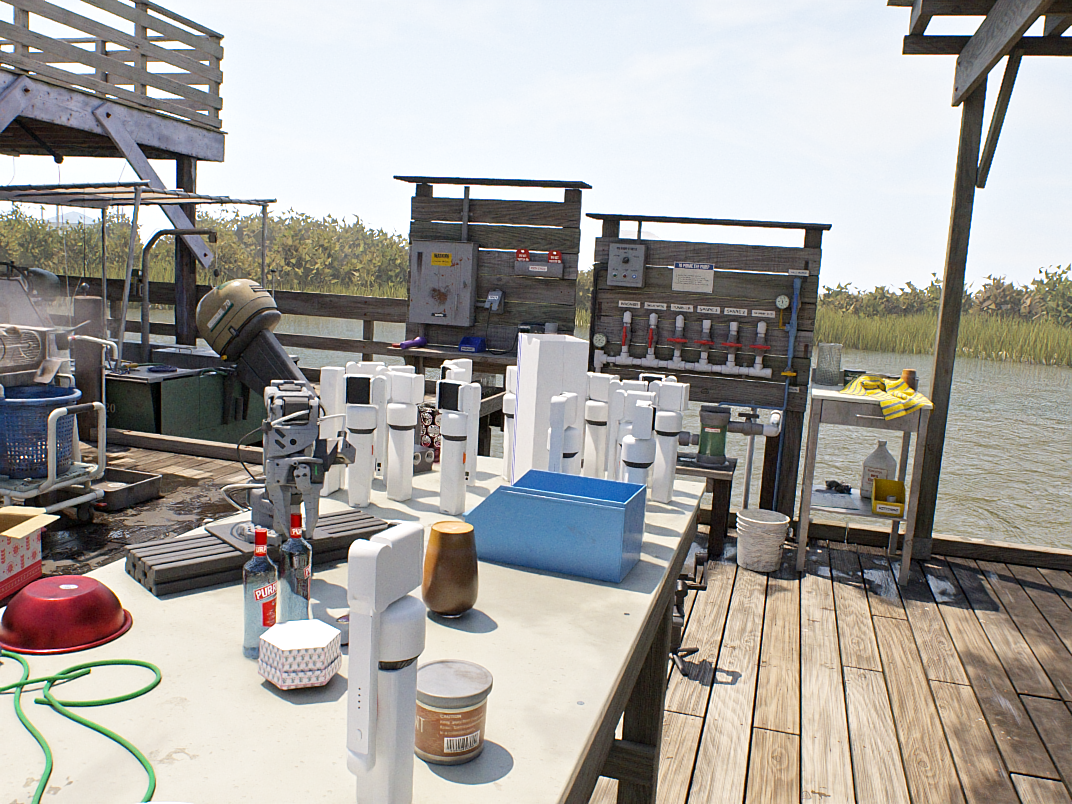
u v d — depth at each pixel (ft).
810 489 13.634
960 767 8.299
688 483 6.932
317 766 2.776
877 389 13.743
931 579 13.775
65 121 25.423
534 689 3.384
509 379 6.653
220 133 32.322
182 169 31.217
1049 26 13.523
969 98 13.731
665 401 6.233
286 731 2.970
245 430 23.770
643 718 6.905
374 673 2.349
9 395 13.690
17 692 3.061
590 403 6.472
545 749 2.961
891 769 8.212
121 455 18.716
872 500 13.819
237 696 3.183
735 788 7.778
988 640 11.540
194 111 30.855
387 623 2.372
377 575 2.303
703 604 12.188
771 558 13.666
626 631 3.988
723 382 15.387
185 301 31.914
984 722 9.209
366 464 5.687
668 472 6.249
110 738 2.849
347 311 30.748
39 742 2.793
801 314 14.883
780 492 15.426
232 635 3.690
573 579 4.623
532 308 16.316
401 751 2.484
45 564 12.102
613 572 4.604
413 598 2.496
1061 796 7.870
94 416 19.887
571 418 5.342
